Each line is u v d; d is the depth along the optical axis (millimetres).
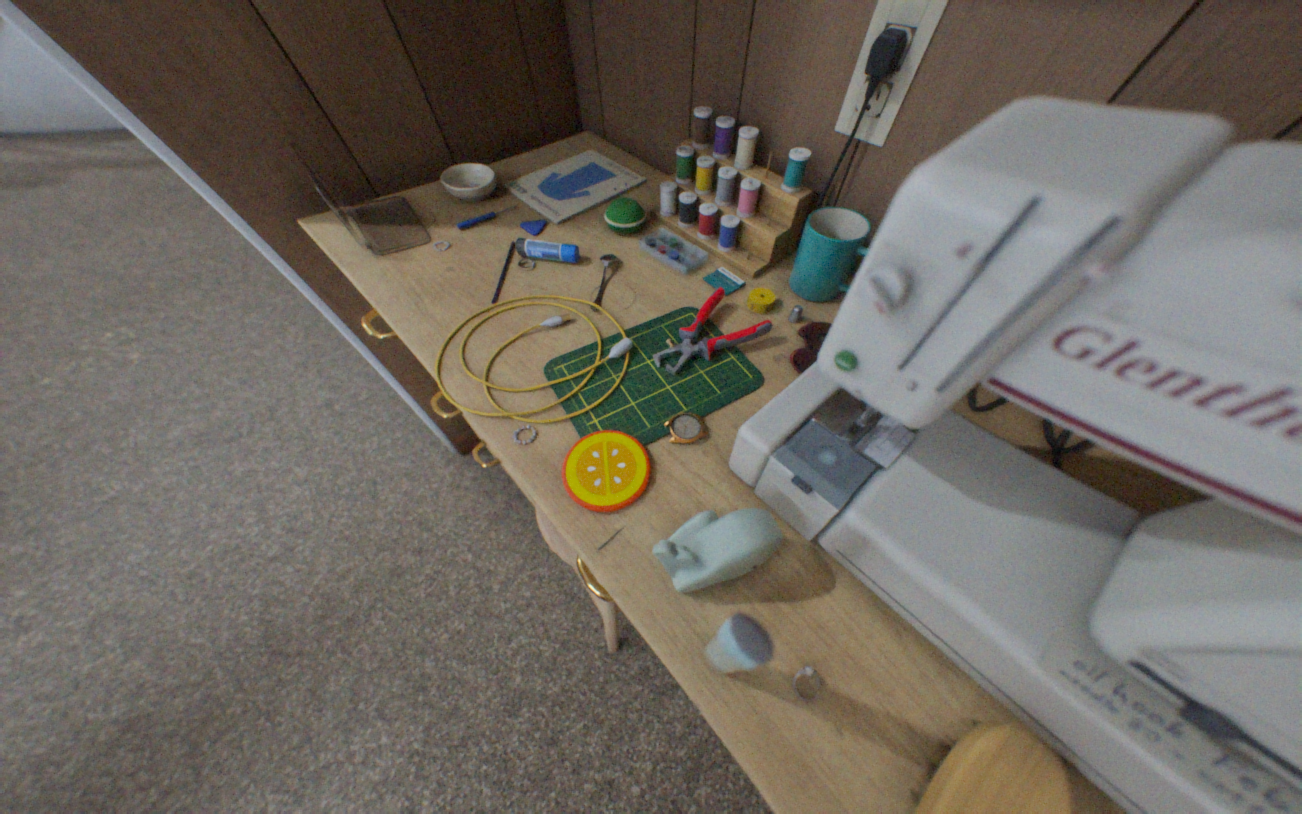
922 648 341
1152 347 175
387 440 1307
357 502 1190
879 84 481
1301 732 213
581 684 945
